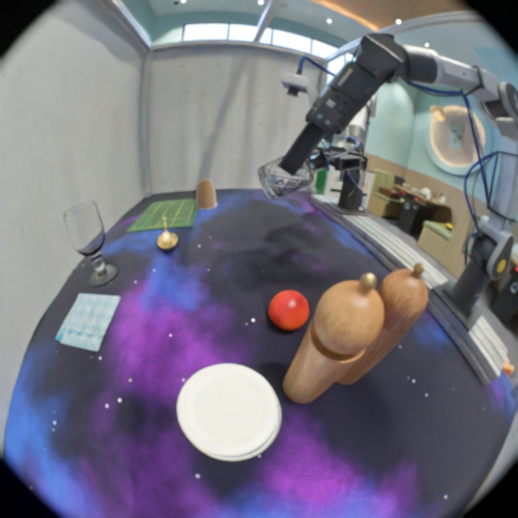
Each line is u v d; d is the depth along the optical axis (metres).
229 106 0.696
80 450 0.056
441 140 2.086
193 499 0.061
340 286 0.107
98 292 0.267
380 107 2.376
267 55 0.556
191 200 0.728
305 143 0.200
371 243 0.473
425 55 0.068
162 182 0.827
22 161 0.104
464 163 1.743
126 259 0.362
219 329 0.248
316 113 0.144
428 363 0.184
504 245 0.118
